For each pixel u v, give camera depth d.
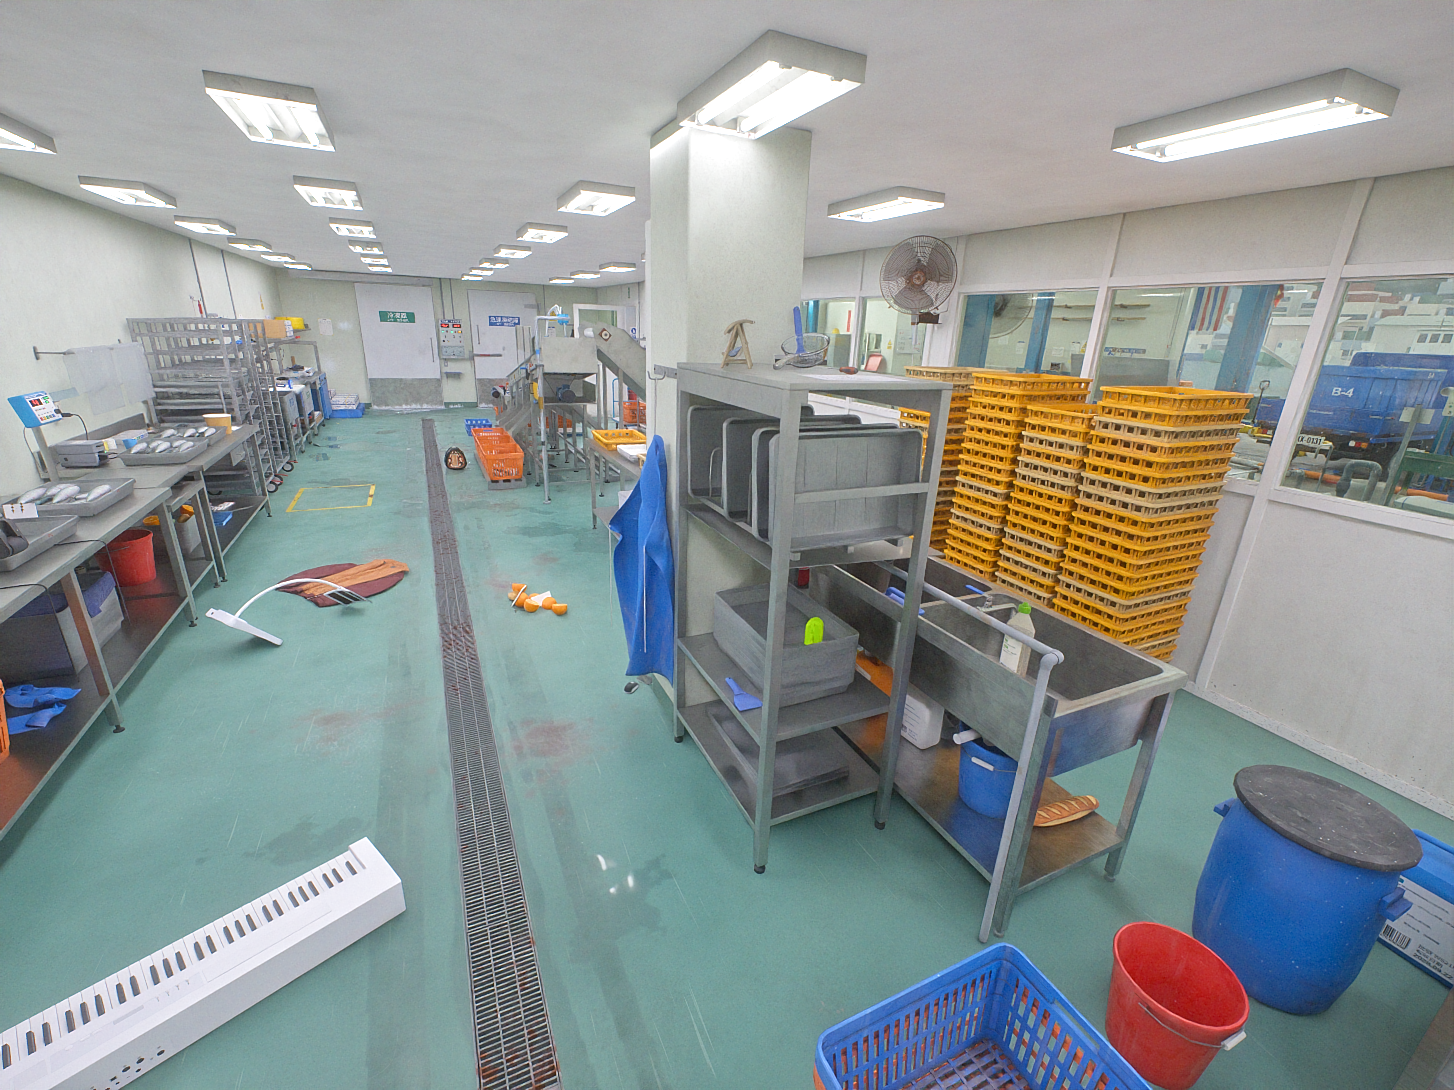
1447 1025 1.266
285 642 3.706
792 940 2.025
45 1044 1.551
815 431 1.902
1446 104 1.874
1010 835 1.888
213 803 2.484
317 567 4.648
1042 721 1.804
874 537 2.085
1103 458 3.136
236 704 3.109
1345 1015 1.867
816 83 1.782
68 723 2.601
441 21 1.613
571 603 4.374
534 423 7.172
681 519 2.597
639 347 6.692
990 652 2.669
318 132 2.613
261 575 4.620
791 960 1.961
